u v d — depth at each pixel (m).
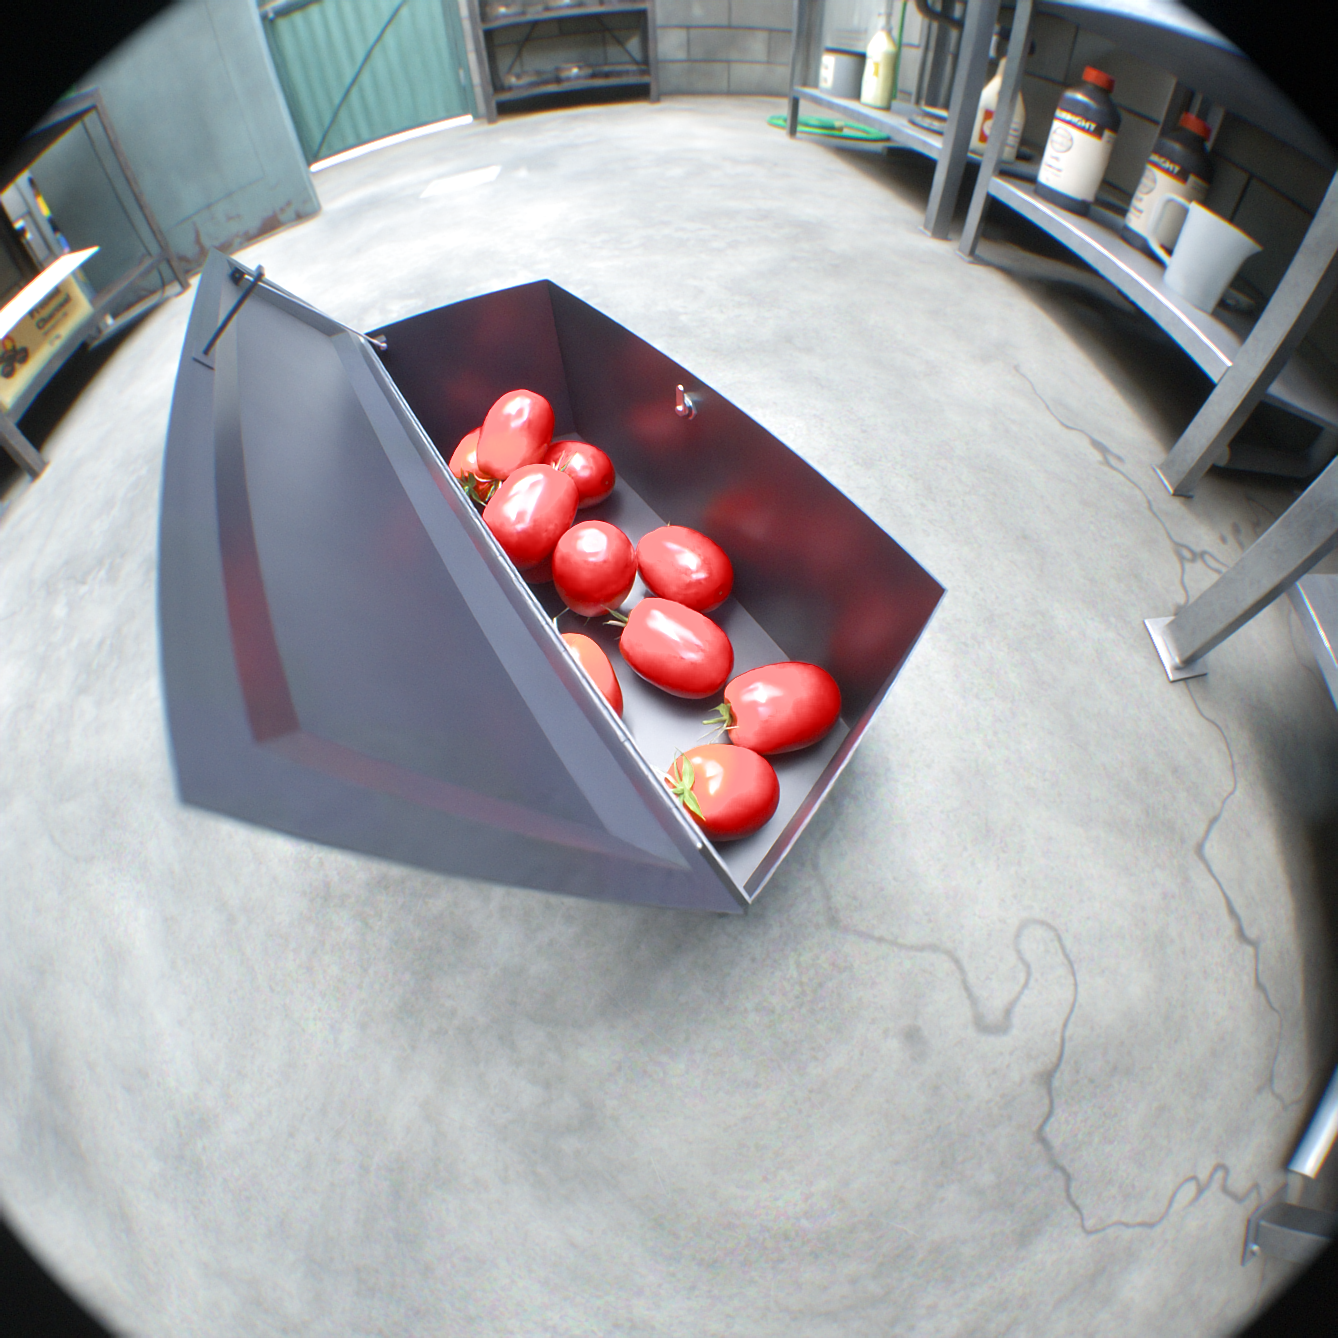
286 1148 0.229
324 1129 0.239
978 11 0.312
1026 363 0.541
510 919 0.303
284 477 0.128
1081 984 0.268
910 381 0.507
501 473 0.365
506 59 1.413
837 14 1.129
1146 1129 0.215
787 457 0.245
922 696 0.356
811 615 0.311
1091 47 0.405
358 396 0.238
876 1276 0.198
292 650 0.092
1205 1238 0.153
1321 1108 0.155
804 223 0.723
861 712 0.322
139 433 0.579
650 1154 0.244
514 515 0.302
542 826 0.115
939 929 0.293
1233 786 0.313
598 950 0.295
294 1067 0.255
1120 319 0.650
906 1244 0.207
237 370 0.140
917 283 0.625
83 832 0.315
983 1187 0.218
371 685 0.107
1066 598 0.389
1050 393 0.515
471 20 1.030
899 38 0.840
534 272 0.641
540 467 0.319
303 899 0.304
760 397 0.489
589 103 1.657
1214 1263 0.136
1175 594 0.392
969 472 0.447
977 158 0.570
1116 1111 0.226
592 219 0.740
